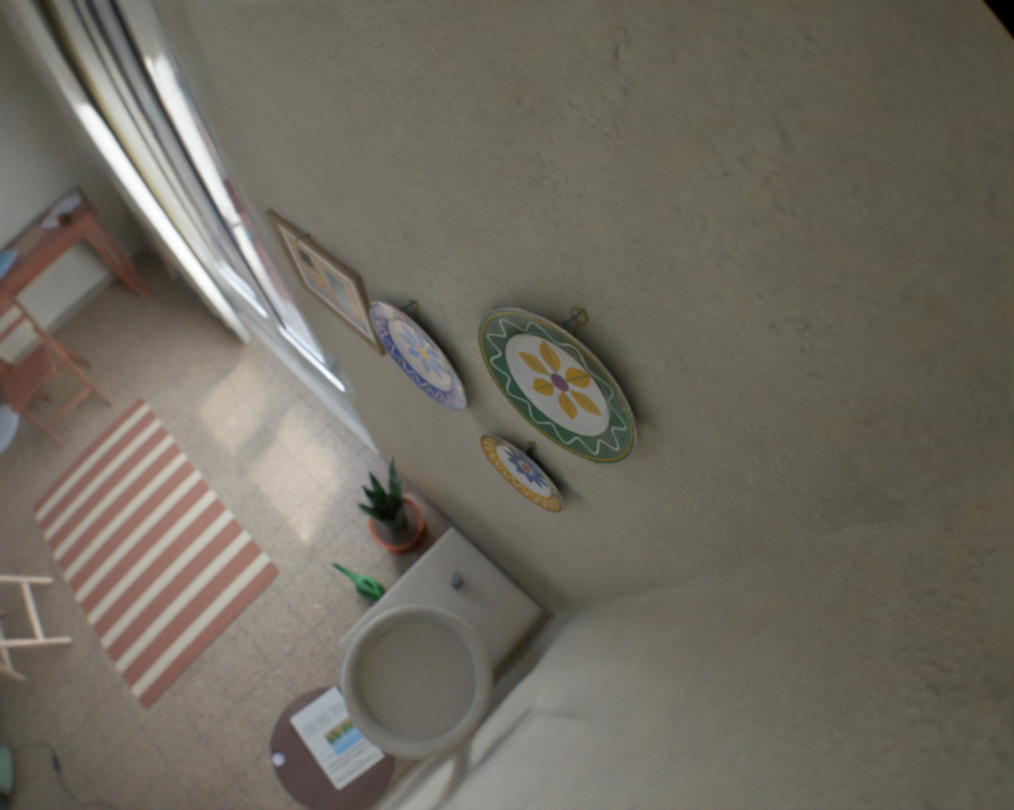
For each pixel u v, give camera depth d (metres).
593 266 0.369
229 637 1.977
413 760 1.777
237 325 2.490
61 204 2.213
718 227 0.262
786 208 0.221
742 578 0.523
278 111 0.542
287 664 1.936
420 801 1.106
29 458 2.344
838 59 0.147
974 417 0.202
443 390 0.830
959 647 0.167
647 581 0.813
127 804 1.600
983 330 0.172
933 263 0.176
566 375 0.509
